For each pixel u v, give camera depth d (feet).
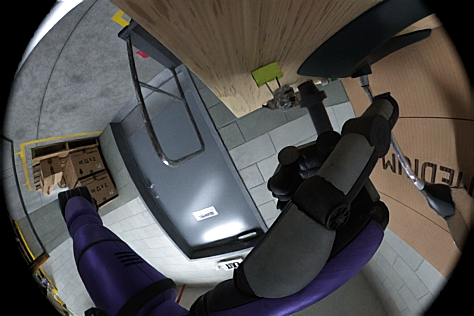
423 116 0.246
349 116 2.152
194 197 4.819
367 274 2.397
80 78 1.353
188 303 4.481
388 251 1.514
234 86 0.312
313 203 0.218
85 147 3.230
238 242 4.934
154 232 4.748
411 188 0.412
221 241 5.205
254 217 4.853
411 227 0.388
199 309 0.263
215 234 5.136
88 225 0.417
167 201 4.951
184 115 4.236
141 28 1.204
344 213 0.194
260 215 4.182
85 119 2.551
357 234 0.184
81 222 0.410
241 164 3.903
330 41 0.187
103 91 2.347
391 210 0.621
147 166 4.696
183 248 4.988
